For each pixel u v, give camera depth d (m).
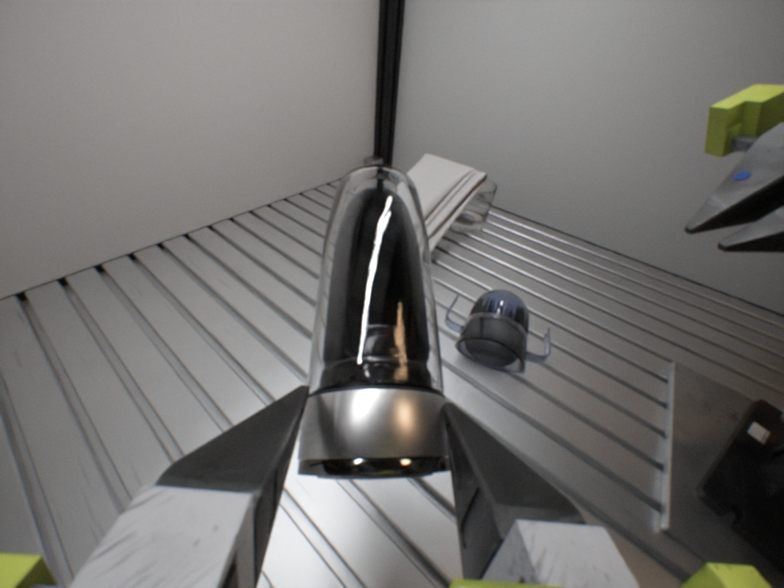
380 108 0.737
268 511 0.081
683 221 0.511
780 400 0.364
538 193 0.636
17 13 0.300
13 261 0.378
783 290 0.476
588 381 0.363
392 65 0.671
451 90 0.646
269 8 0.468
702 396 0.348
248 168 0.561
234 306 0.408
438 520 0.248
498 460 0.099
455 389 0.340
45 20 0.315
